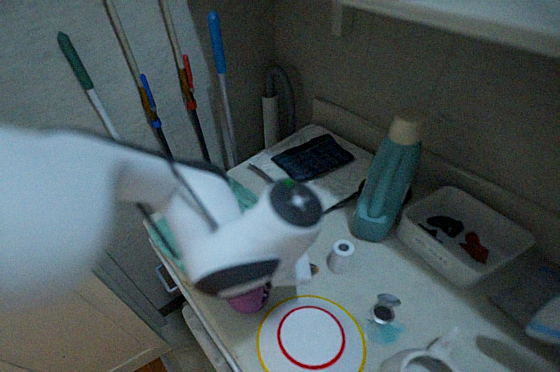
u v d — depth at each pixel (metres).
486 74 0.569
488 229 0.663
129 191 0.303
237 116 1.097
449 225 0.691
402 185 0.625
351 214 0.785
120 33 0.714
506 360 0.546
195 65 0.896
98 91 0.801
